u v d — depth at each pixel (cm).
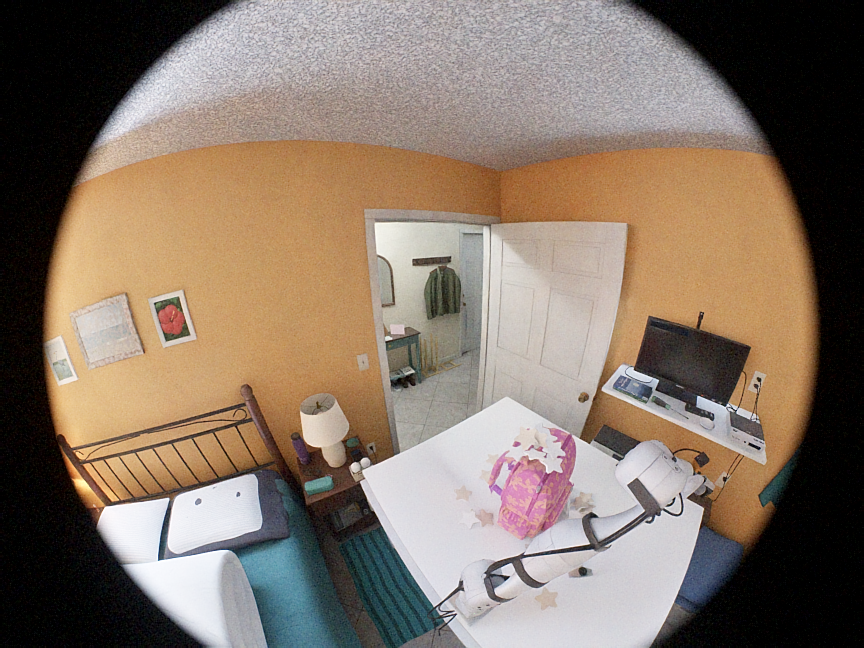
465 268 369.8
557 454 64.9
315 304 124.3
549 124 85.2
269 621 43.8
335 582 103.1
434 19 31.5
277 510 93.5
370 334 148.7
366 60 46.1
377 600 94.8
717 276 72.9
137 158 46.8
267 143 84.5
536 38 34.7
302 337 124.9
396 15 29.5
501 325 197.4
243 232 93.0
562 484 63.0
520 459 66.2
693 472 40.6
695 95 30.7
